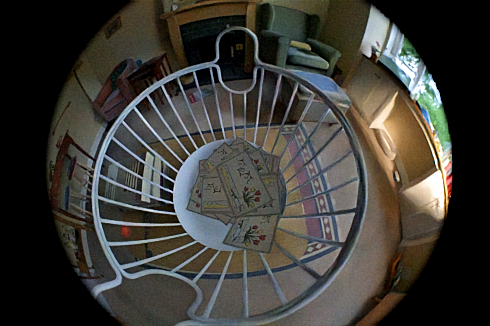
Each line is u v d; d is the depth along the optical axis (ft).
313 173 2.614
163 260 0.737
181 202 0.917
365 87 2.866
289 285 1.628
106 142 0.293
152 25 1.529
